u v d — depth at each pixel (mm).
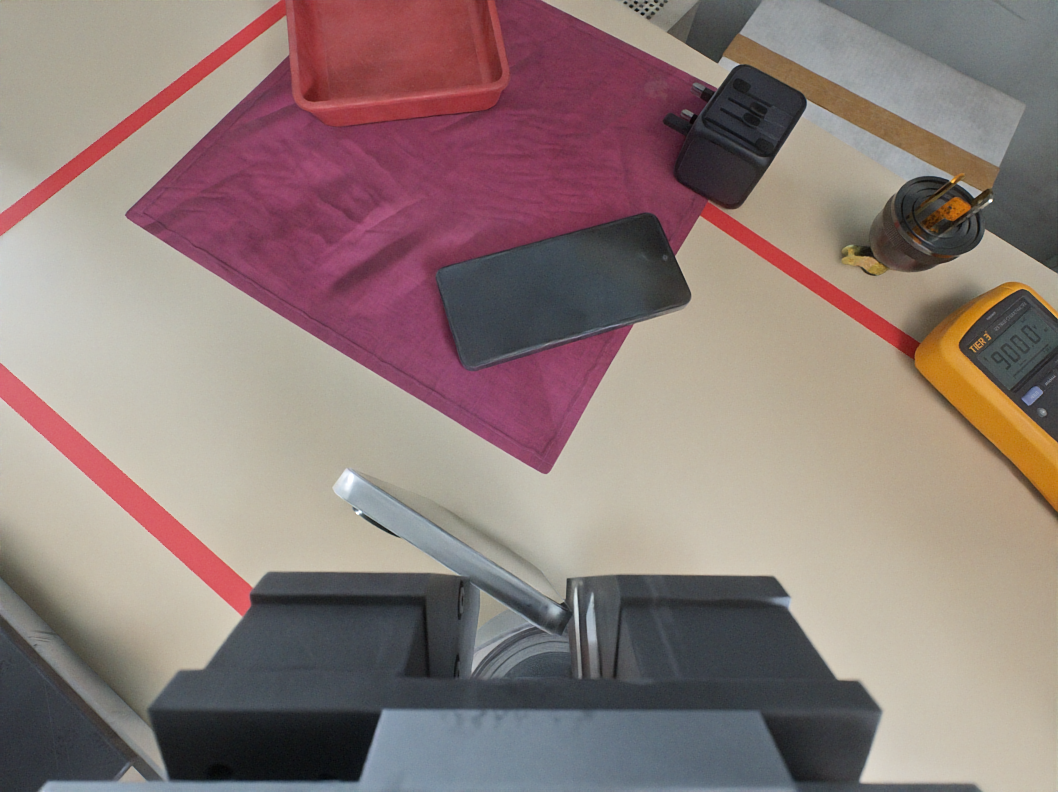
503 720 50
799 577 291
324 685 54
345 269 329
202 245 329
